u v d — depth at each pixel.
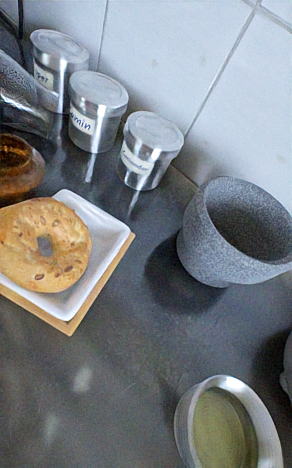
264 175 0.332
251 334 0.290
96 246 0.263
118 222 0.255
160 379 0.234
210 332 0.275
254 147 0.323
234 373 0.259
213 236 0.234
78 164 0.352
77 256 0.219
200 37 0.304
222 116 0.330
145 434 0.208
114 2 0.353
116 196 0.342
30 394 0.199
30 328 0.223
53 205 0.211
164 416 0.219
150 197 0.361
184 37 0.316
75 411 0.202
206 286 0.307
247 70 0.289
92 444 0.195
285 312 0.323
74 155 0.360
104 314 0.250
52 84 0.363
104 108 0.313
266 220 0.305
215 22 0.288
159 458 0.203
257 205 0.307
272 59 0.271
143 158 0.314
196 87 0.334
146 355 0.241
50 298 0.208
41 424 0.192
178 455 0.208
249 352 0.277
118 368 0.228
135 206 0.343
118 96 0.331
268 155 0.317
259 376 0.266
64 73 0.352
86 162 0.360
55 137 0.367
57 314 0.191
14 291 0.201
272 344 0.291
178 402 0.228
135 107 0.413
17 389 0.199
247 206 0.315
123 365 0.230
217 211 0.324
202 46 0.307
